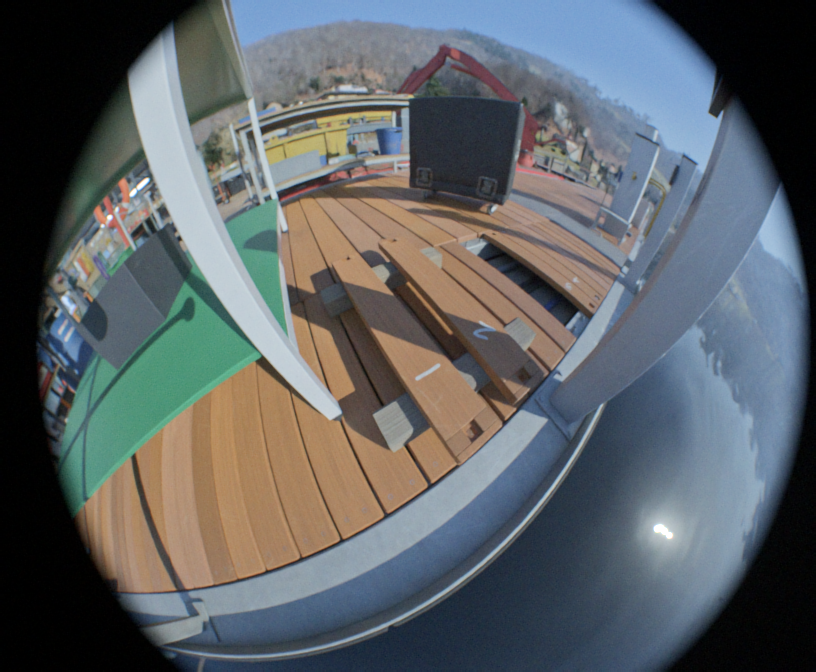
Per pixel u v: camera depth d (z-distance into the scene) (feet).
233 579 0.465
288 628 0.376
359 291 1.595
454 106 2.260
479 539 0.843
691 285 0.319
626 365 0.705
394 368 1.207
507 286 2.150
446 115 2.437
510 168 2.703
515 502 0.956
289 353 0.697
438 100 2.260
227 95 0.827
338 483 1.022
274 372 1.452
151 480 0.574
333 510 0.920
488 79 10.398
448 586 0.597
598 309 2.023
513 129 2.175
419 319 1.874
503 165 2.718
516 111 1.923
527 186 6.749
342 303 1.775
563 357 1.632
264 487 0.924
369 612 0.561
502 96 11.345
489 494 0.999
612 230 4.338
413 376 1.153
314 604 0.535
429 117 2.566
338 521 0.885
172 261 0.956
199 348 0.675
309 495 0.954
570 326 1.948
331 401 1.088
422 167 3.404
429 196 4.282
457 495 1.005
